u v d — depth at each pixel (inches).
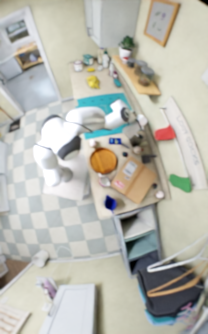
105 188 37.59
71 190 40.21
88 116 15.71
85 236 67.52
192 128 18.67
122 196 37.06
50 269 51.59
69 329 9.77
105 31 18.02
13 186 73.48
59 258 64.14
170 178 27.75
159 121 30.65
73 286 31.82
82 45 39.93
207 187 16.99
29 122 83.05
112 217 65.11
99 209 36.40
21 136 80.78
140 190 34.13
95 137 40.56
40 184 73.71
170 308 8.61
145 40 17.10
